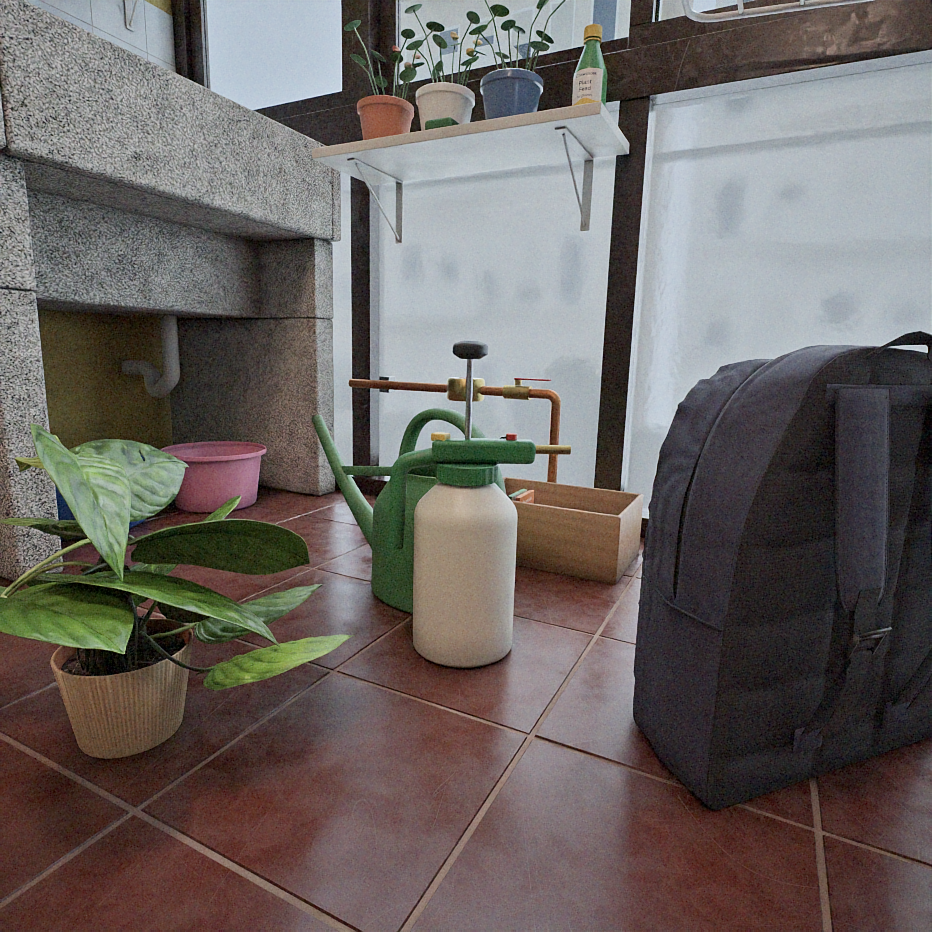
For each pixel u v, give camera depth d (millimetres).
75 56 911
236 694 668
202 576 1008
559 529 1051
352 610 892
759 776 520
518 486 1285
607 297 1260
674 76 1136
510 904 422
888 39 986
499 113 1152
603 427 1305
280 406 1585
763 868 458
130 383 1704
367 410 1586
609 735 613
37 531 962
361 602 921
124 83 980
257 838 473
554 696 684
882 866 462
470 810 508
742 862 463
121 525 486
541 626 856
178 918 405
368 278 1523
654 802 523
